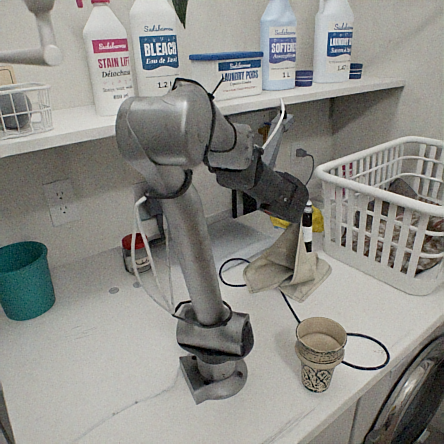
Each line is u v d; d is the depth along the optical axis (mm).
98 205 989
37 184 876
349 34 1066
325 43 1048
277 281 863
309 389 602
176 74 829
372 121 1313
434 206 688
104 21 667
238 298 834
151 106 332
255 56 861
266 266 934
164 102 332
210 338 561
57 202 915
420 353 1038
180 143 325
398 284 828
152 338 731
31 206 885
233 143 522
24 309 774
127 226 1064
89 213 981
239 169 590
